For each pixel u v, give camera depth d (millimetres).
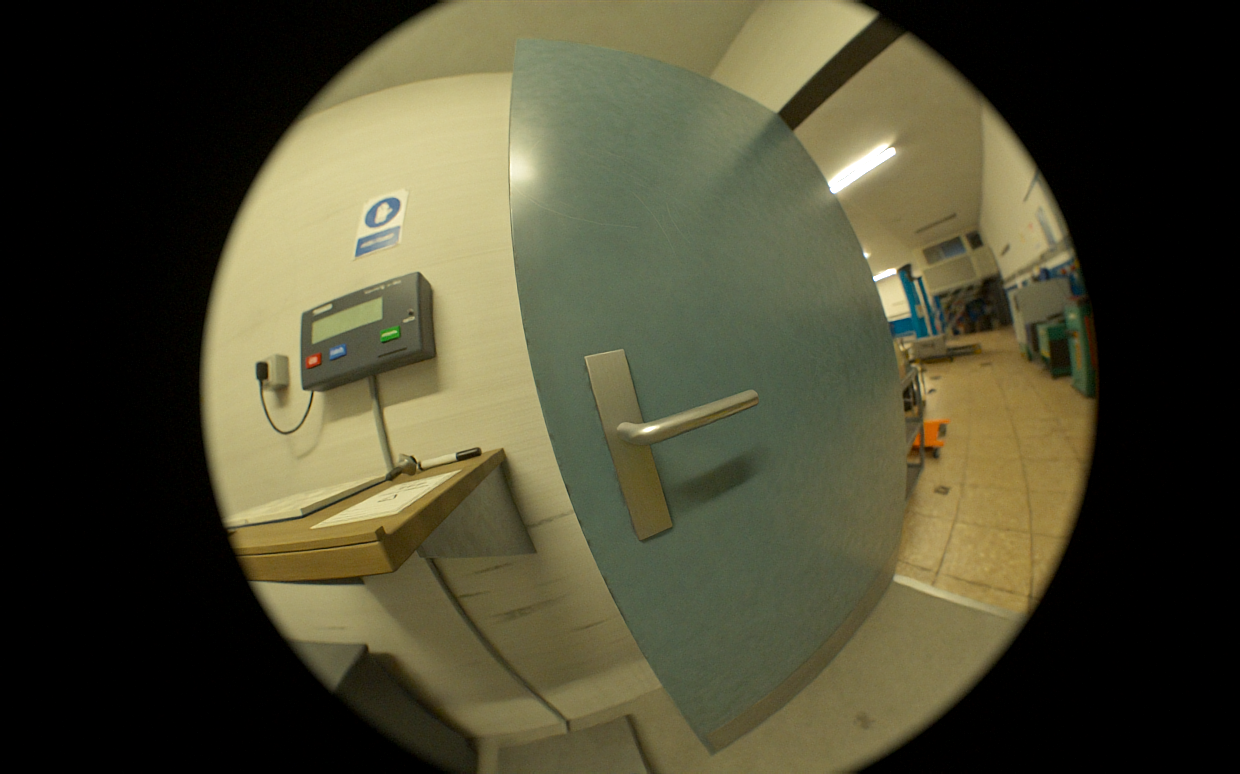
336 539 67
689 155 313
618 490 224
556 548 465
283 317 230
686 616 235
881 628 413
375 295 309
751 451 288
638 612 215
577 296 227
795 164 478
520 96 210
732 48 492
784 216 387
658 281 262
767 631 285
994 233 2444
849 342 421
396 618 275
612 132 263
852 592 408
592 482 216
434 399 405
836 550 365
